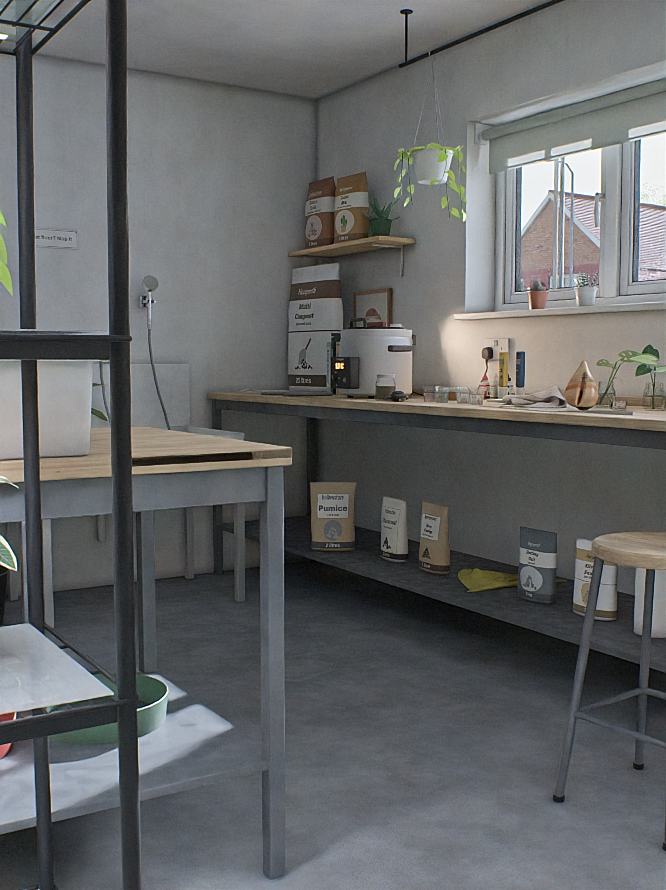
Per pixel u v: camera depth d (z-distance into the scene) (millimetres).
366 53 4262
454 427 3261
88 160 4414
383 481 4685
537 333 3770
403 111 4413
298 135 4987
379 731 2780
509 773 2488
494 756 2598
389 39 4073
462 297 4133
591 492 3575
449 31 3969
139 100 4520
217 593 4458
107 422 4523
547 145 3802
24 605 3791
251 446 1915
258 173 4881
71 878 1965
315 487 4156
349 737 2735
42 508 1671
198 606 4217
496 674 3293
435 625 3915
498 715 2905
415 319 4414
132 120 4510
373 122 4613
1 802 1753
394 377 3757
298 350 4839
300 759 2580
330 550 4143
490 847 2101
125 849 1262
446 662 3428
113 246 1193
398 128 4451
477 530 4123
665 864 2020
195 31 3970
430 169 3603
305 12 3755
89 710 1213
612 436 2688
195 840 2132
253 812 2270
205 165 4724
